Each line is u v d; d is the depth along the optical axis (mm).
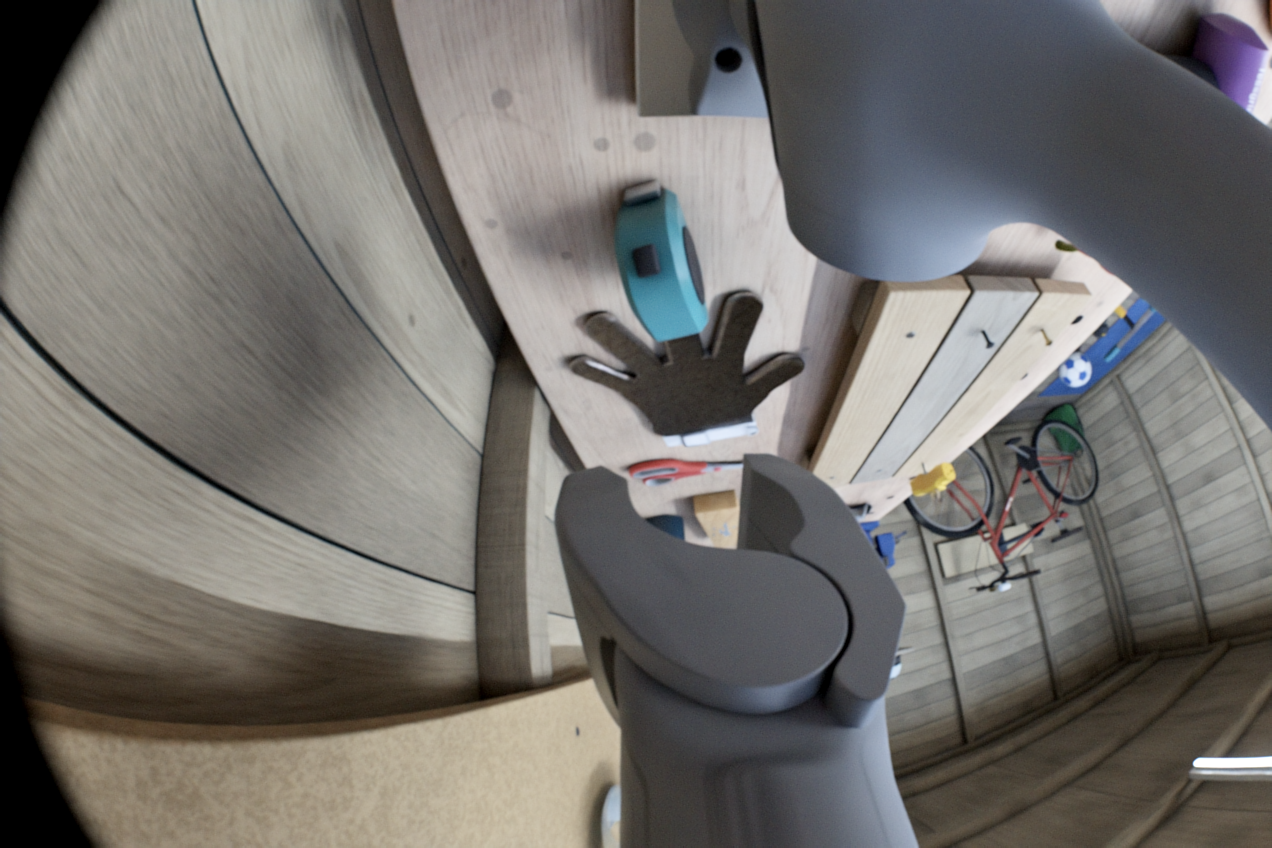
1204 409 1904
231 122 55
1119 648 2460
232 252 78
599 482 146
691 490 686
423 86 130
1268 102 124
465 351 318
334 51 97
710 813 57
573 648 523
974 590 2619
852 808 59
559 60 145
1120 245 53
